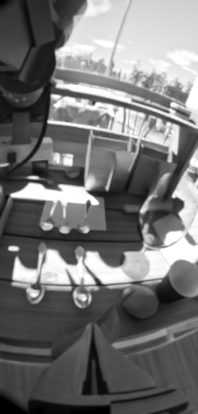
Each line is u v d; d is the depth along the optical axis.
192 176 2.900
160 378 0.150
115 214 0.451
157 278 0.339
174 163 0.491
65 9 0.067
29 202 0.376
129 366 0.051
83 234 0.365
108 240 0.378
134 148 0.452
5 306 0.182
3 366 0.094
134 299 0.235
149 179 0.518
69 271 0.285
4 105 0.140
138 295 0.239
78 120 1.217
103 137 0.510
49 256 0.292
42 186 0.433
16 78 0.076
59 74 0.338
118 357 0.058
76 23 0.089
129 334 0.227
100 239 0.371
